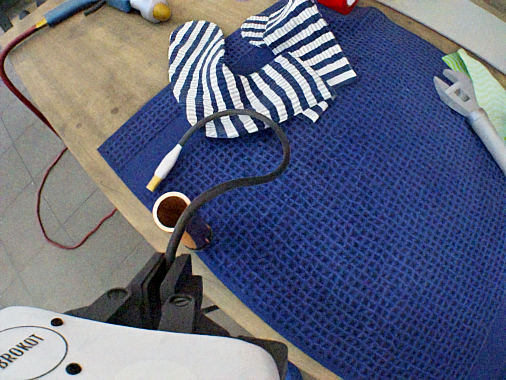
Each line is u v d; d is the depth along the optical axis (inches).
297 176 10.10
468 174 9.85
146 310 4.22
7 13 80.48
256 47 13.73
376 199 9.53
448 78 12.62
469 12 16.01
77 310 3.53
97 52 14.15
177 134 11.11
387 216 9.17
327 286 8.02
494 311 6.85
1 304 32.12
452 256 8.19
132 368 2.02
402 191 9.64
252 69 12.92
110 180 10.16
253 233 9.03
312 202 9.57
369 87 12.31
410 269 8.11
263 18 14.71
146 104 11.95
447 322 6.97
